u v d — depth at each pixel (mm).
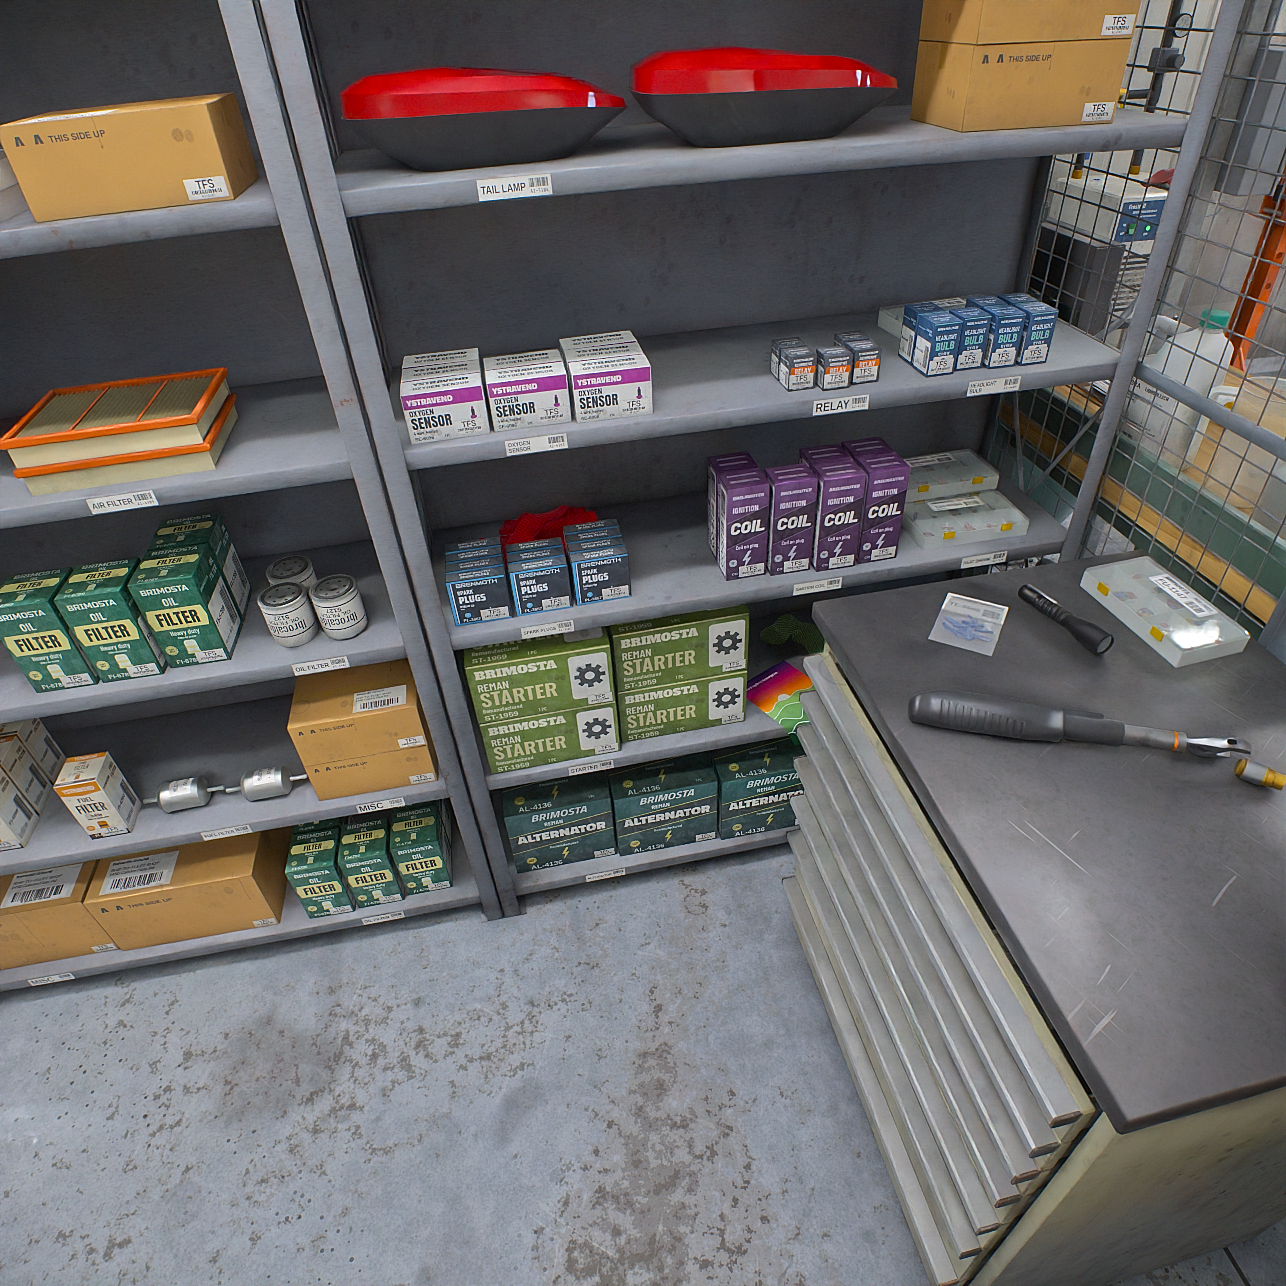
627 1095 1568
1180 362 1418
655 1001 1714
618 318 1481
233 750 1706
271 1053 1661
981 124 1085
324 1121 1553
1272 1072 709
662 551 1559
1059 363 1317
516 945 1831
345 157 1184
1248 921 825
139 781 1649
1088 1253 1079
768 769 1807
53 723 1764
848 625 1239
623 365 1189
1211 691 1089
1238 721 1043
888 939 1170
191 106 894
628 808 1787
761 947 1798
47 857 1507
